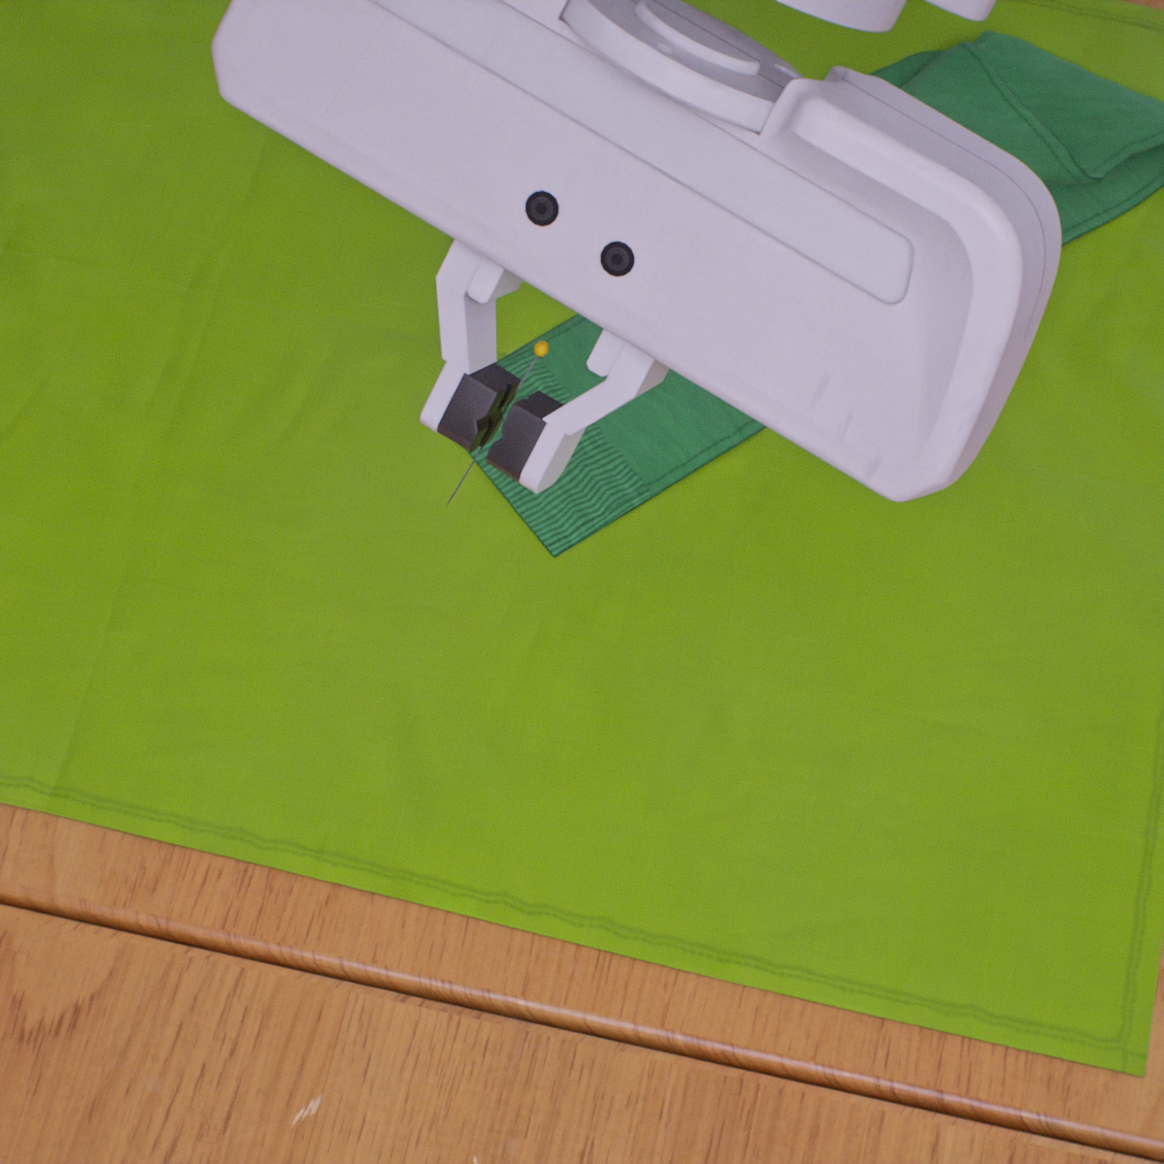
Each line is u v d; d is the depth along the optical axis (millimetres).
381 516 1140
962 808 1099
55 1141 1029
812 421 748
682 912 1076
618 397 771
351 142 770
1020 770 1107
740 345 750
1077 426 1173
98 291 1178
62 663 1107
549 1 747
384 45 762
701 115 741
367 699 1107
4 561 1124
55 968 1056
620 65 731
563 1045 1053
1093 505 1158
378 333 1175
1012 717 1117
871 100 742
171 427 1153
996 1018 1065
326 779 1092
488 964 1065
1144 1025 1066
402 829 1085
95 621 1115
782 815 1095
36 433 1149
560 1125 1041
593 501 1145
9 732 1094
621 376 769
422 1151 1034
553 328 1179
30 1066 1040
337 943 1066
